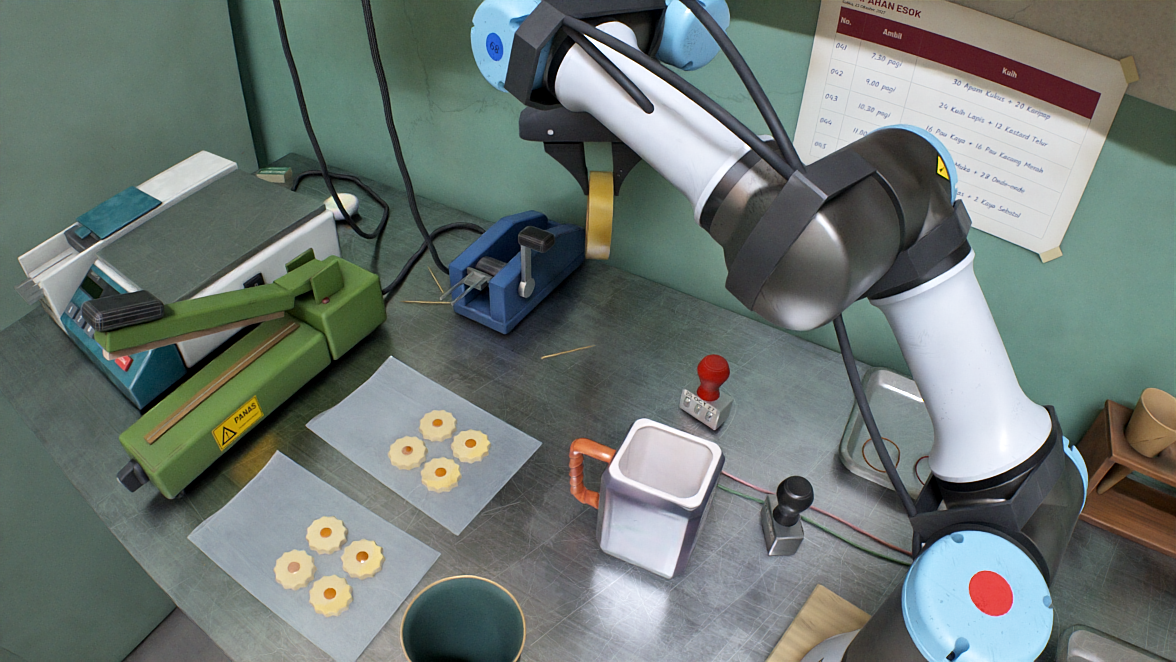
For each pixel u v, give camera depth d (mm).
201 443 571
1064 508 356
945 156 372
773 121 295
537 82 389
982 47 507
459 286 759
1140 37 425
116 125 836
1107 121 474
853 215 302
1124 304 550
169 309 534
